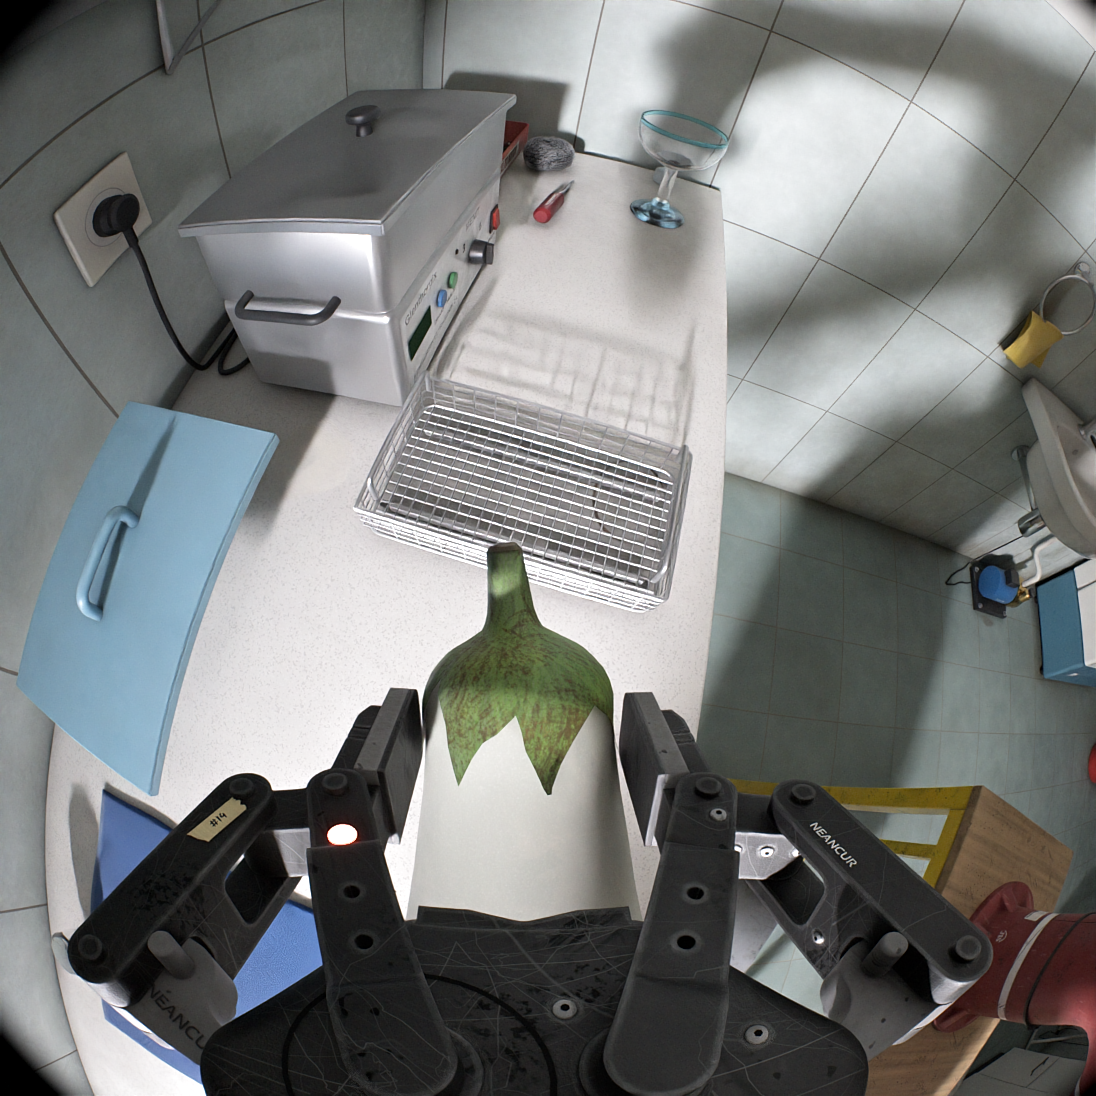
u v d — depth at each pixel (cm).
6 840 14.2
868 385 103.2
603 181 61.8
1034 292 60.1
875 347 92.3
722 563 139.4
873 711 128.7
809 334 95.6
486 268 49.8
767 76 47.5
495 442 41.2
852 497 146.5
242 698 30.3
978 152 42.4
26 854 16.2
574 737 10.8
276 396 40.0
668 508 41.3
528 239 52.9
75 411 24.9
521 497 38.7
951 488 126.6
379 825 8.3
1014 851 32.6
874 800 51.9
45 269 16.0
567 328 47.5
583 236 54.6
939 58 30.7
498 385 43.5
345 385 38.0
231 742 28.8
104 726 19.8
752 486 151.2
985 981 21.5
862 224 67.2
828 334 93.9
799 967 95.2
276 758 29.2
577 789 10.6
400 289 29.6
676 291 52.7
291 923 24.1
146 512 25.5
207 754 28.0
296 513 36.3
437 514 38.1
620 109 59.9
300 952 23.3
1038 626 153.7
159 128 19.3
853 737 124.8
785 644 132.9
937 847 36.1
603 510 39.3
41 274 15.8
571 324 47.9
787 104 51.2
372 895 5.1
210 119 24.4
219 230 22.1
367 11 32.5
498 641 11.9
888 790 50.6
